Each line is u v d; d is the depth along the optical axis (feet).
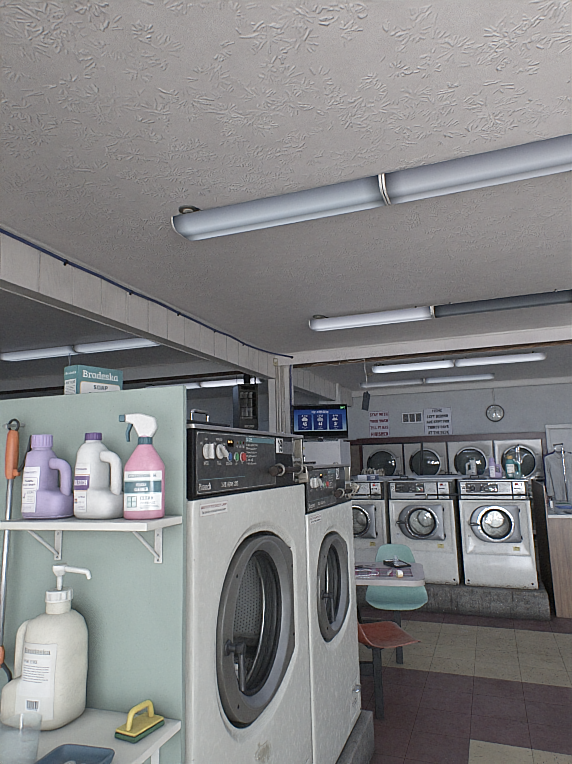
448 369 30.443
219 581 5.131
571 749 9.681
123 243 12.071
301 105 7.583
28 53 6.577
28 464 4.813
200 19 6.118
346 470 10.214
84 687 4.627
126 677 4.663
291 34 6.353
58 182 9.468
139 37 6.352
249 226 10.399
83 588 4.915
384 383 34.155
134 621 4.703
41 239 11.785
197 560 4.783
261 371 23.313
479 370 31.091
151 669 4.594
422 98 7.522
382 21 6.213
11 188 9.649
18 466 5.333
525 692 11.944
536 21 6.309
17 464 5.226
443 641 15.238
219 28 6.244
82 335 21.626
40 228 11.250
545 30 6.445
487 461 35.142
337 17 6.138
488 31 6.417
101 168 9.049
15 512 5.276
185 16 6.075
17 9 5.970
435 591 18.175
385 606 13.311
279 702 6.285
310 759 7.089
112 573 4.834
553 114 7.989
